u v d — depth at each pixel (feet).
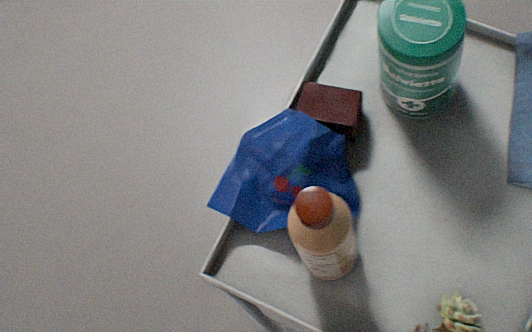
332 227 2.687
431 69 2.937
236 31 6.786
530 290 3.041
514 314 3.017
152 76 6.745
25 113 6.799
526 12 6.448
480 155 3.274
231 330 5.844
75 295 6.122
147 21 6.960
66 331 6.025
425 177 3.274
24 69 6.969
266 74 6.590
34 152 6.644
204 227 6.174
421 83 3.042
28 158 6.632
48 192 6.486
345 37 3.572
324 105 3.278
